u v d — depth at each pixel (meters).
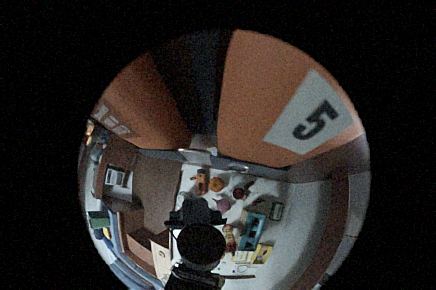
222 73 0.055
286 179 0.429
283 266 0.240
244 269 0.344
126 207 0.751
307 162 0.195
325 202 0.233
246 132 0.057
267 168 0.109
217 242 0.084
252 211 0.387
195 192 0.455
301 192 0.419
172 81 0.059
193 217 0.129
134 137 0.066
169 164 1.239
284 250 0.312
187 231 0.089
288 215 0.435
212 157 0.109
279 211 0.418
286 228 0.397
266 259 0.339
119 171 0.828
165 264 0.448
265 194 0.468
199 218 0.132
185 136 0.119
